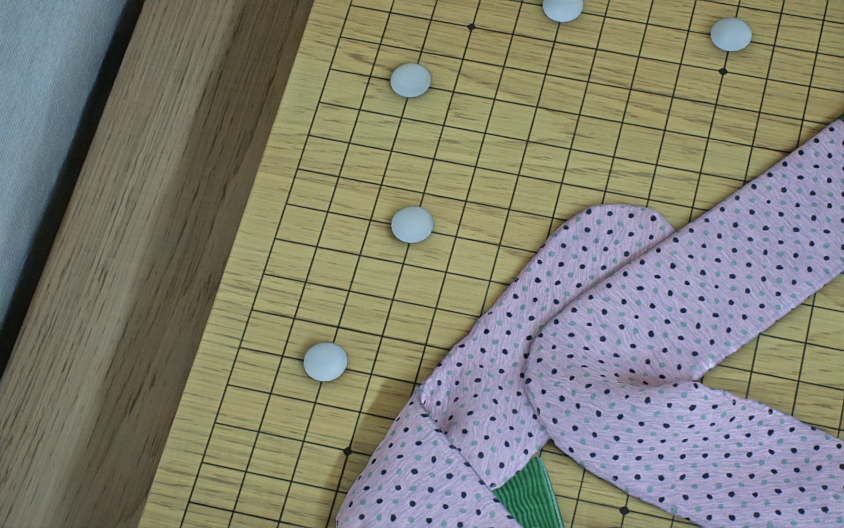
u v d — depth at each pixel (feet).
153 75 4.375
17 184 4.135
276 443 3.747
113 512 3.925
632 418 3.620
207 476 3.723
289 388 3.796
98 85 4.479
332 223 3.951
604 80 4.072
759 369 3.772
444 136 4.029
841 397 3.740
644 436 3.633
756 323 3.789
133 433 3.998
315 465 3.723
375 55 4.123
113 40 4.518
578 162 3.989
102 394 4.039
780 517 3.610
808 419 3.723
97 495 3.943
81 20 4.309
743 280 3.830
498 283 3.876
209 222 4.206
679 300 3.803
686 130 4.011
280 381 3.803
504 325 3.810
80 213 4.229
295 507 3.688
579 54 4.103
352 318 3.856
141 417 4.013
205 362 3.828
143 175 4.264
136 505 3.930
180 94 4.351
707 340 3.776
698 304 3.803
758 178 3.933
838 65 4.063
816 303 3.828
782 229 3.877
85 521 3.919
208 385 3.806
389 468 3.619
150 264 4.167
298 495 3.698
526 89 4.071
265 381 3.804
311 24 4.164
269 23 4.424
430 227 3.914
